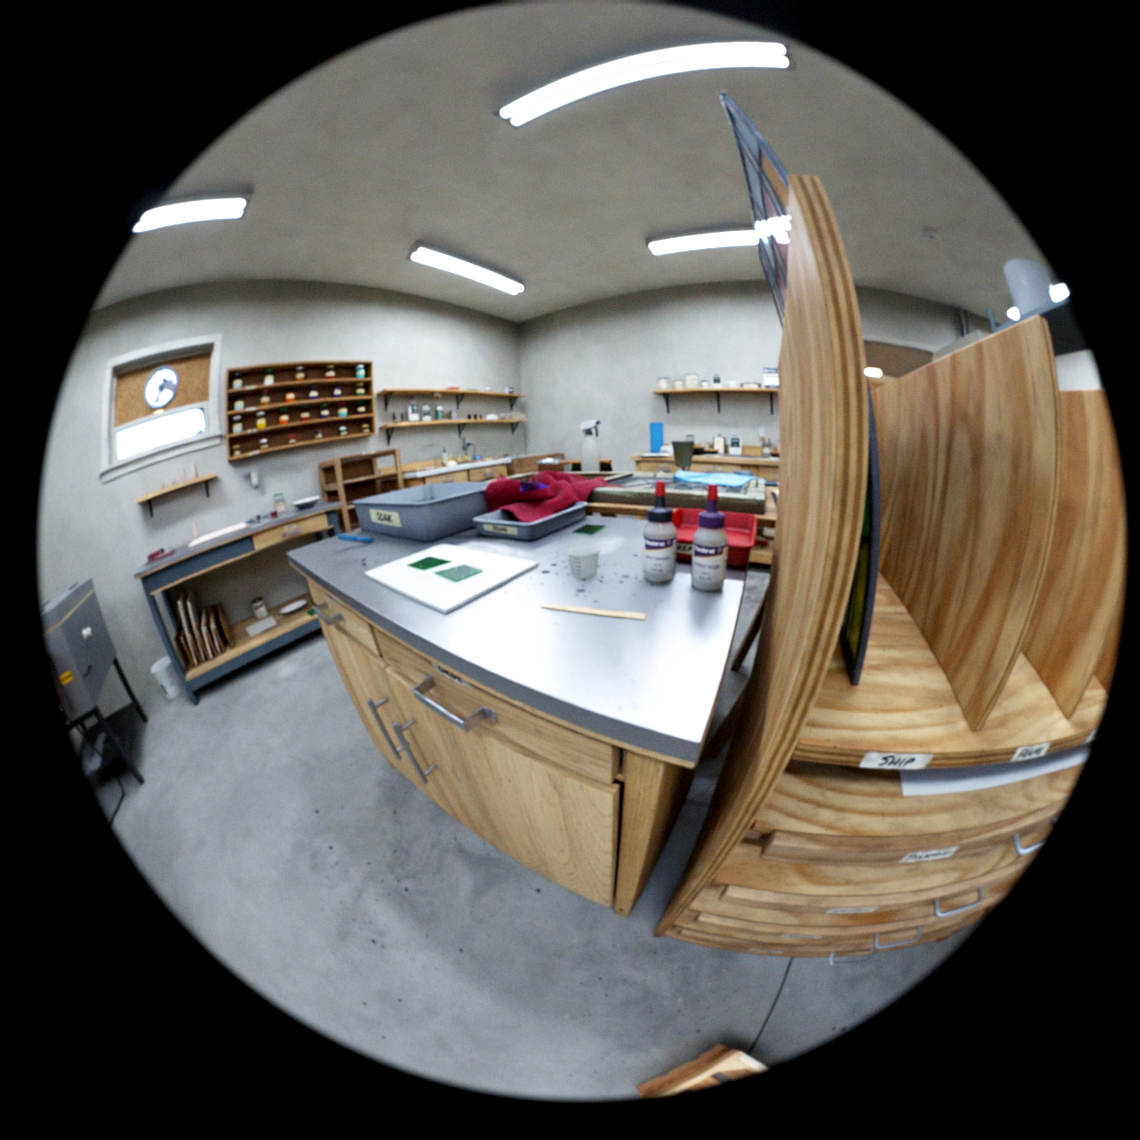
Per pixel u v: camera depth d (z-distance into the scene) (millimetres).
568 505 788
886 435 348
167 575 766
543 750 310
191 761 536
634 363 3107
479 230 1561
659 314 2806
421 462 2799
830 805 189
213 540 1022
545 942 405
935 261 804
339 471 1779
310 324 1604
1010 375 67
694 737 182
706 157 839
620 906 444
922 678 169
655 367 3017
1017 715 75
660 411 3139
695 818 733
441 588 411
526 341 3625
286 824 543
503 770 373
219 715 863
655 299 2765
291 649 1538
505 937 409
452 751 445
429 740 487
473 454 3270
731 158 799
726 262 2014
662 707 211
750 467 2215
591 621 333
